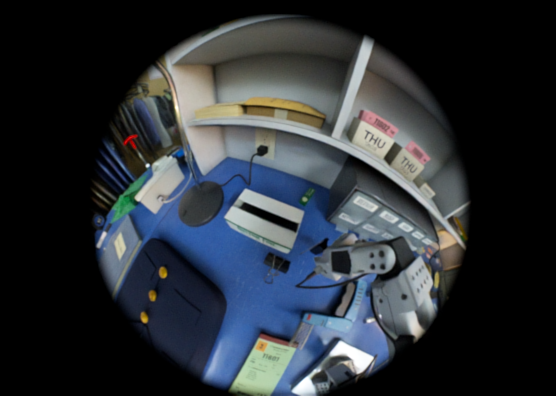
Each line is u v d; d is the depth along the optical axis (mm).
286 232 202
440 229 171
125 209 191
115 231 128
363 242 98
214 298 127
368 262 64
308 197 308
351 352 78
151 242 147
